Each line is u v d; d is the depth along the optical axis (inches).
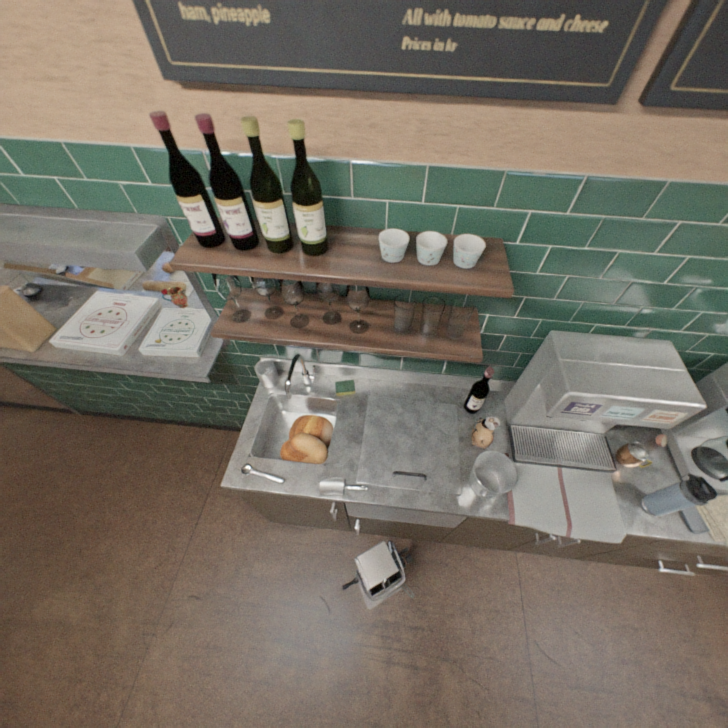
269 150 33.19
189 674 64.44
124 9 25.97
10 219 42.09
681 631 69.58
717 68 23.99
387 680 64.39
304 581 73.75
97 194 39.00
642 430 58.24
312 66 26.34
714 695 63.87
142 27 25.58
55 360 57.20
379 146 31.84
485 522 54.19
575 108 27.93
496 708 62.34
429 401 61.05
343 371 62.79
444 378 61.07
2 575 73.51
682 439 54.79
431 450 54.77
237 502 83.43
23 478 86.09
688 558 59.95
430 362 58.54
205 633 68.15
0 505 82.12
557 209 34.71
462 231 37.84
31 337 57.41
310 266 34.17
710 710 62.64
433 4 22.95
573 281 41.70
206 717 61.03
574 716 61.87
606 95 25.87
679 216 33.96
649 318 45.19
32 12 26.69
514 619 70.33
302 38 25.08
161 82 29.57
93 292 67.54
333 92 28.82
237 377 70.01
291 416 66.35
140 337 60.60
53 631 67.95
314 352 59.84
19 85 30.94
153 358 57.80
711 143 28.87
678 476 53.48
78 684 63.36
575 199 33.80
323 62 26.07
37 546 76.96
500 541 66.06
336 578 74.18
